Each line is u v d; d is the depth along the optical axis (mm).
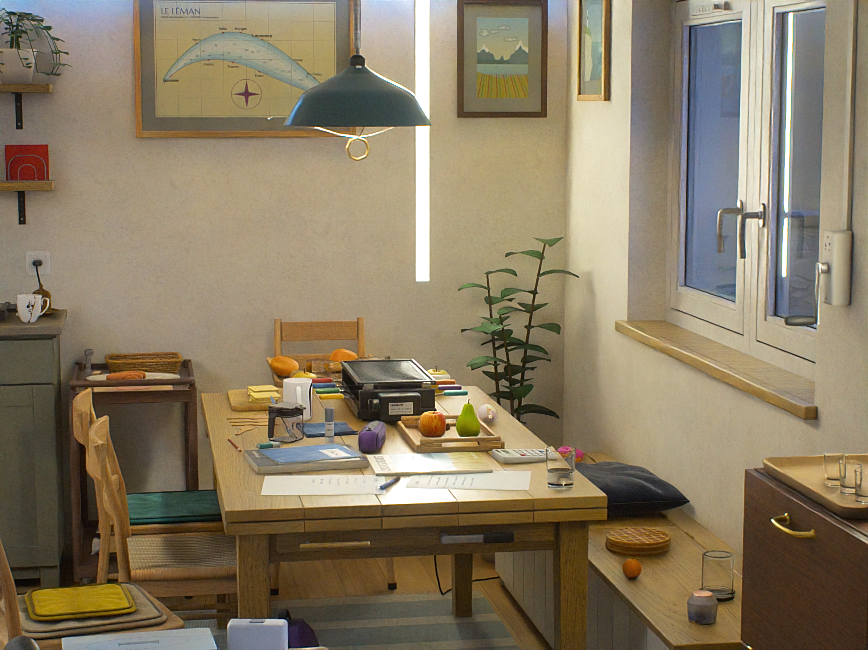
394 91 4481
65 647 2527
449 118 6297
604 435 5934
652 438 5370
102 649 2518
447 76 6276
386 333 6359
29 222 6088
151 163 6134
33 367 5719
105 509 4497
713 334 5164
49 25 6014
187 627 5420
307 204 6248
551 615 5095
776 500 3328
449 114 6295
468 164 6330
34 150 5944
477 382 6442
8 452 5749
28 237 6094
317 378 5256
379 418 4880
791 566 3257
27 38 6007
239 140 6177
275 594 5782
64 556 6225
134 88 6091
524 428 4829
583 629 4086
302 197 6242
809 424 4092
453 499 3960
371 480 4157
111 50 6061
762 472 3463
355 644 5250
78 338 6169
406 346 6378
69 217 6109
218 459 4406
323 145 6231
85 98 6066
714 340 5156
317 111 4438
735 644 3833
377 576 6024
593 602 4608
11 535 5786
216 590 4478
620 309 5700
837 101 3886
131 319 6193
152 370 5984
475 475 4214
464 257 6373
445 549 4026
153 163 6135
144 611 4013
